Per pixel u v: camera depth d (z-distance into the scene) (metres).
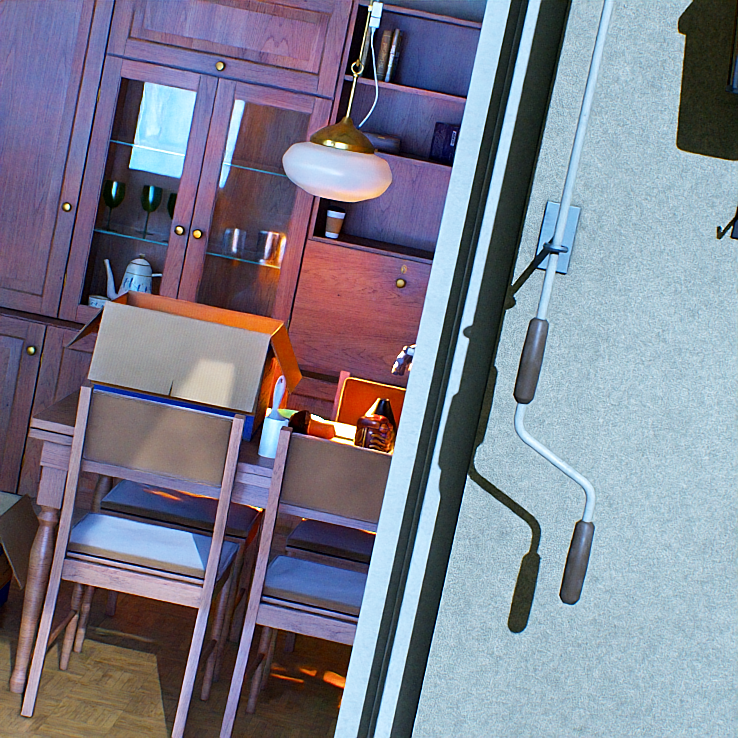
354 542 5.960
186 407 5.594
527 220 3.062
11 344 7.246
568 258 3.057
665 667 3.127
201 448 5.246
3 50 7.255
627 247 3.053
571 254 3.062
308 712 5.831
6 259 7.350
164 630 6.335
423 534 3.272
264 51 7.168
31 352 7.206
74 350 7.231
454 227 3.326
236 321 5.903
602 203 3.048
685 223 3.040
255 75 7.180
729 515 3.088
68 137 7.279
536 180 3.053
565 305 3.072
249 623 5.288
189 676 5.324
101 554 5.357
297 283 7.279
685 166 3.029
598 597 3.123
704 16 3.000
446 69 7.477
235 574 5.888
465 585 3.141
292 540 5.879
